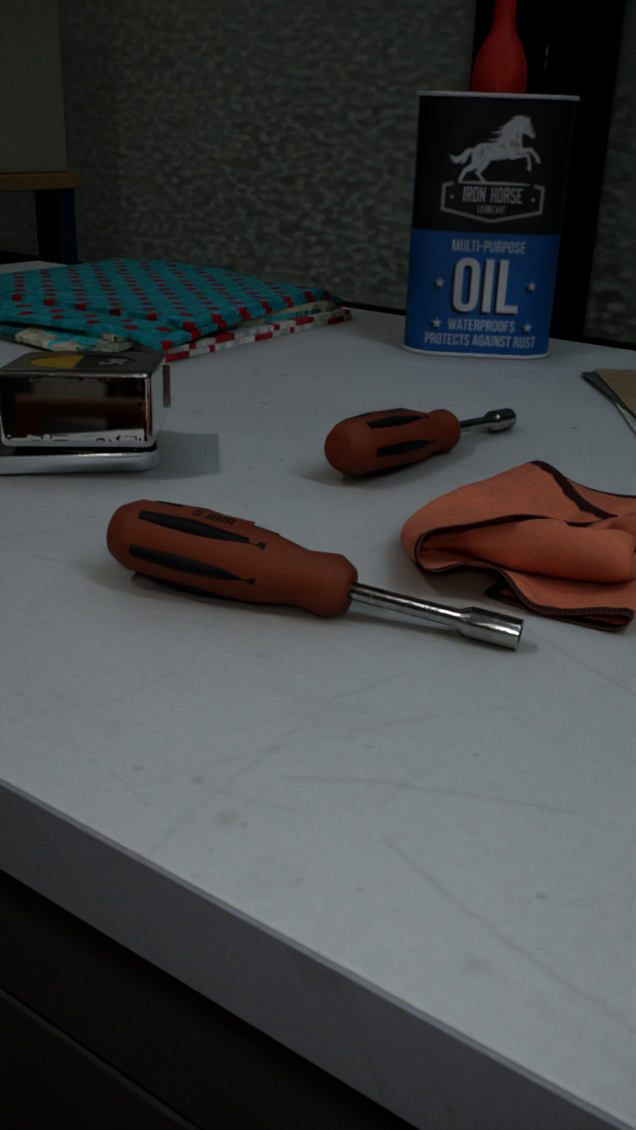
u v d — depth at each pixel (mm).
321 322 813
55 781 255
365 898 221
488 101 663
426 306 717
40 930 288
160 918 233
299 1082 240
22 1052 316
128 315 716
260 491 455
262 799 251
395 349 742
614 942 211
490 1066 186
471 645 328
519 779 262
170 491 452
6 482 456
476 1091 190
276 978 215
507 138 670
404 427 473
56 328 718
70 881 250
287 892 222
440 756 271
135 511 350
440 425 498
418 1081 199
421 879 227
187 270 904
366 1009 201
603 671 315
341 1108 233
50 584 360
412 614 333
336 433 456
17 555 382
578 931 214
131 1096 286
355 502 446
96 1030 286
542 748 276
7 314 727
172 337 684
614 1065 184
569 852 237
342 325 821
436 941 210
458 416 581
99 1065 292
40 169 1225
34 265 1072
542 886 226
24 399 446
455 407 599
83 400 447
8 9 1139
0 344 716
